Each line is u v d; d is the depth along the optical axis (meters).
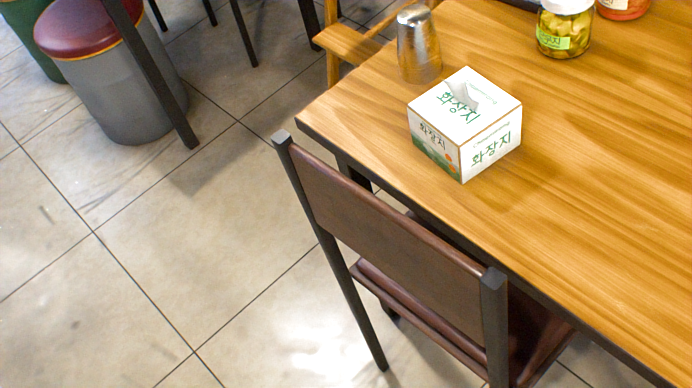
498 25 1.101
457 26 1.122
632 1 1.011
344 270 1.136
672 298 0.751
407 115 1.018
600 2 1.040
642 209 0.829
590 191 0.862
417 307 1.100
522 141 0.938
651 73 0.964
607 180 0.867
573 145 0.914
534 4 1.083
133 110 2.073
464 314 0.782
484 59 1.058
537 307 1.052
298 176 0.897
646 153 0.880
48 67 2.440
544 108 0.967
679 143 0.878
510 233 0.849
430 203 0.906
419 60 1.014
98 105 2.052
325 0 1.824
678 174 0.849
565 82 0.990
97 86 1.974
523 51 1.050
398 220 0.742
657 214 0.820
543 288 0.792
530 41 1.061
